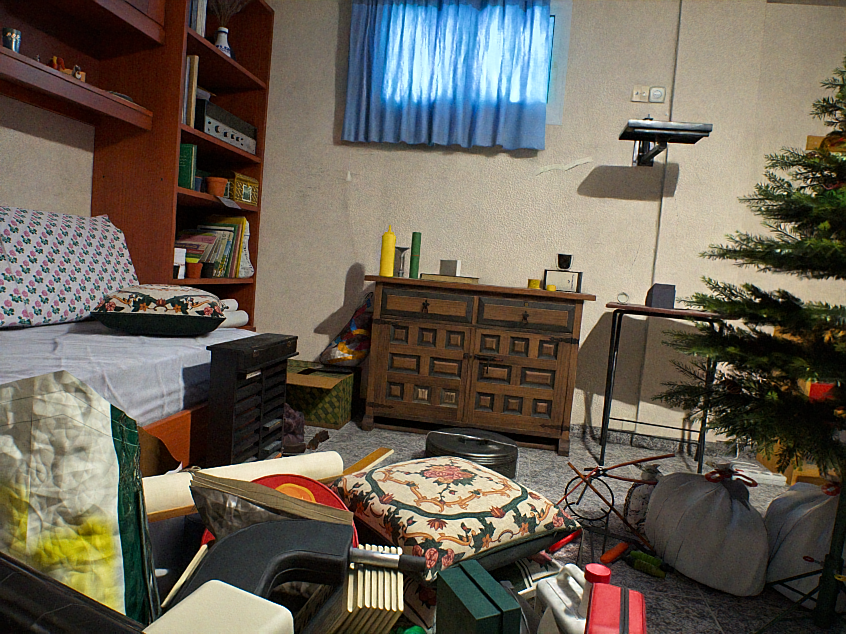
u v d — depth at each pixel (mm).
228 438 1782
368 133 3114
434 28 3041
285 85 3271
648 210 2989
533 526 1351
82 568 663
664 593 1580
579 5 2971
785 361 1240
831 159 1347
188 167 2622
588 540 1883
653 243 2996
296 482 1348
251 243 3323
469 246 3160
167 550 1392
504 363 2825
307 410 2931
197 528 1375
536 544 1365
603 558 1701
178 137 2473
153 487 1184
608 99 2982
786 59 2820
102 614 101
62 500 656
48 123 2277
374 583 953
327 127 3247
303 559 943
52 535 648
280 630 115
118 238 2503
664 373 2991
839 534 1375
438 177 3162
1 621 99
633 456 2866
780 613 1508
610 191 3014
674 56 2903
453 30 2998
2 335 1758
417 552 1196
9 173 2123
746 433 1305
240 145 3076
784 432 1169
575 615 1098
